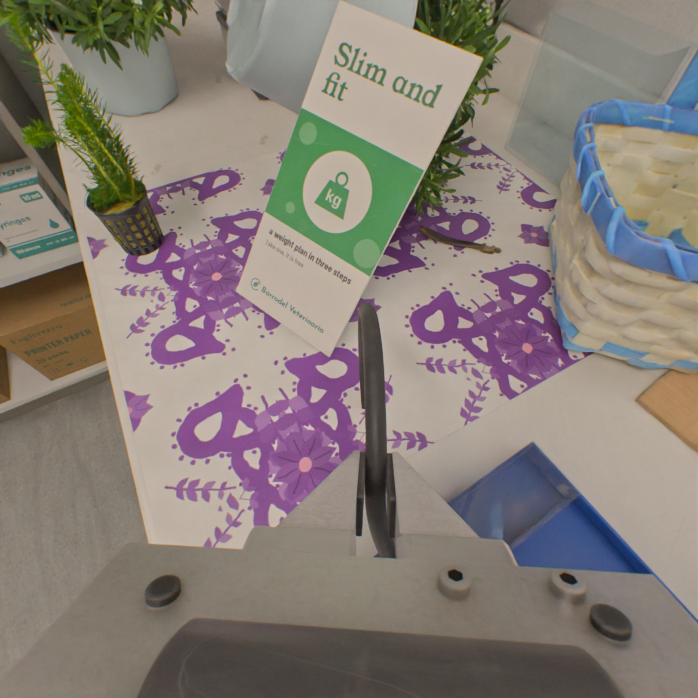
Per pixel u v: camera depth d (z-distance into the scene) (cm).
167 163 45.6
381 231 26.4
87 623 6.7
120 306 33.8
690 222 33.2
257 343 31.5
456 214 39.9
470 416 27.9
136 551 8.4
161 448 26.9
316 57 26.0
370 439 14.3
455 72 22.4
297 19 24.3
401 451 26.6
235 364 30.5
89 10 40.6
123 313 33.4
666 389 28.5
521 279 34.9
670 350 25.9
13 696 5.5
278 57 25.8
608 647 6.4
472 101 52.6
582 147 25.6
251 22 26.3
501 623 6.8
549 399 28.6
